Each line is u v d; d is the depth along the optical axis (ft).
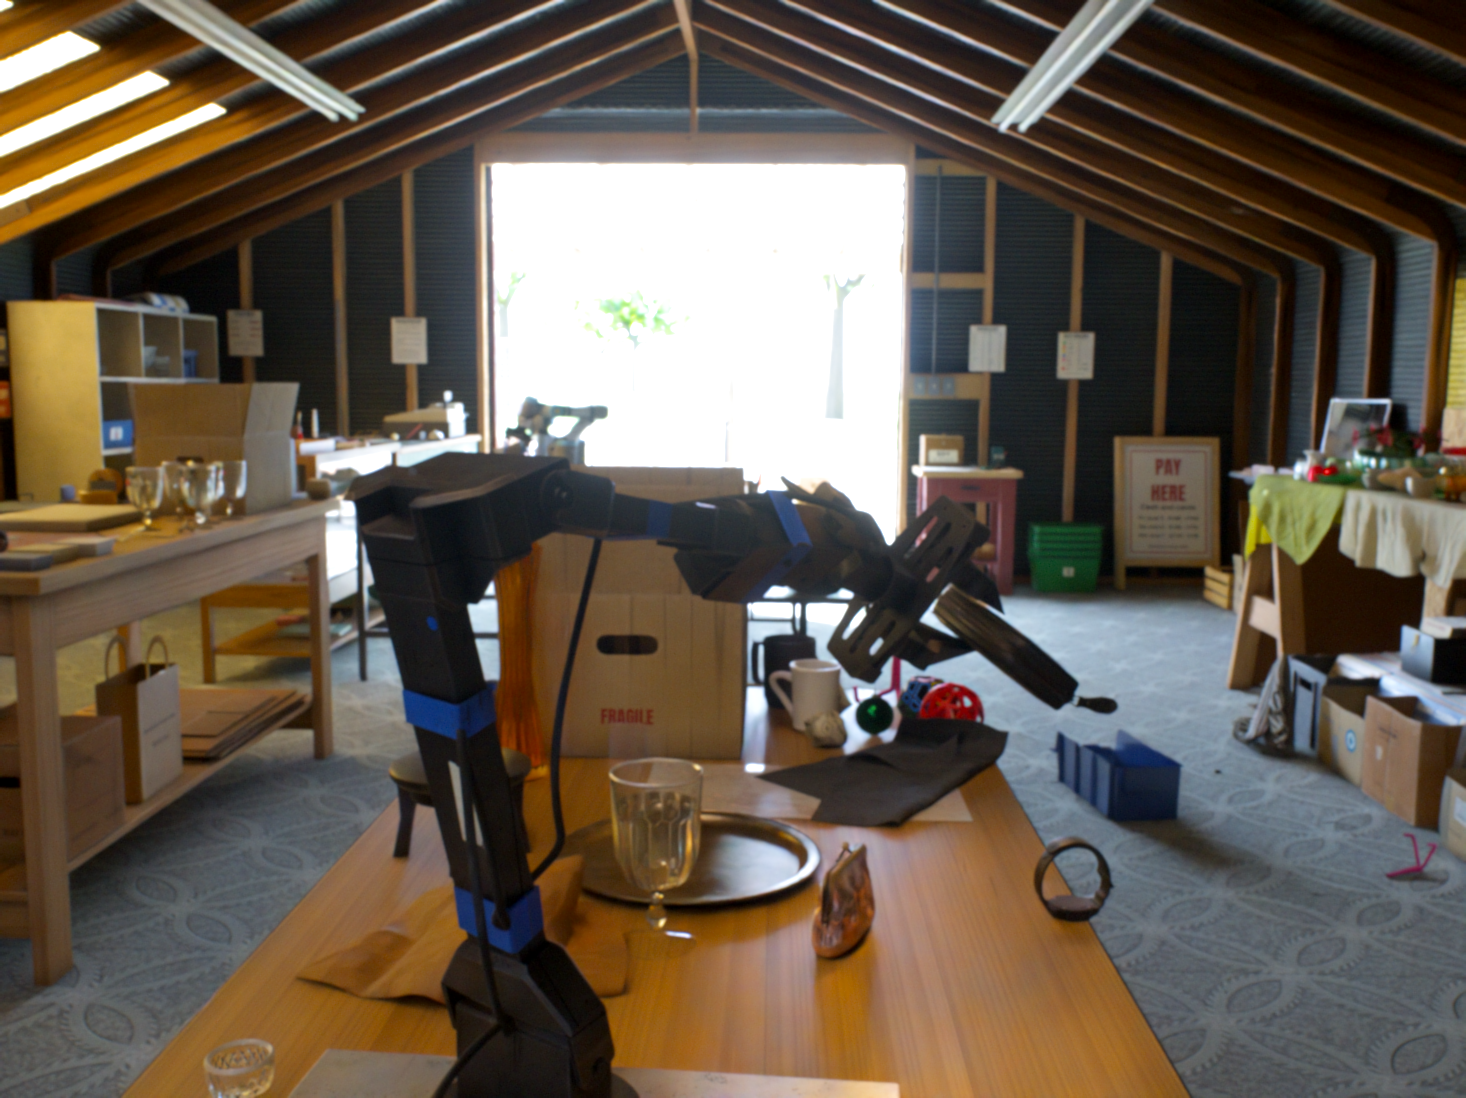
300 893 10.700
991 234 27.134
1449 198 17.097
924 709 6.430
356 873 4.509
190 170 23.453
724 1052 3.320
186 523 10.992
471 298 27.926
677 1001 3.593
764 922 4.127
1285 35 15.002
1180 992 9.080
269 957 3.845
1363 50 14.996
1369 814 12.933
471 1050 2.227
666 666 5.857
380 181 27.319
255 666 19.205
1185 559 27.084
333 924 4.083
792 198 35.367
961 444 26.758
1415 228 19.073
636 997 3.614
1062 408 27.812
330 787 13.505
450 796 2.236
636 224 37.708
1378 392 21.329
